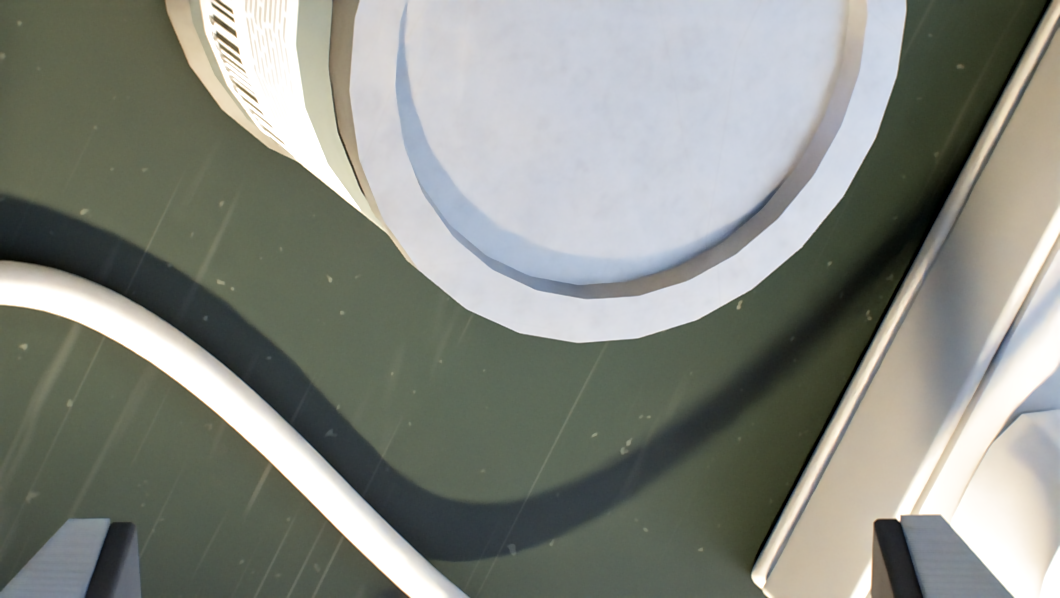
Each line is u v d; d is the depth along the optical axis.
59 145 0.391
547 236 0.346
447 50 0.330
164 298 0.407
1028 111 0.454
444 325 0.430
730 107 0.352
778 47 0.352
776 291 0.457
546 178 0.343
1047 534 0.436
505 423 0.442
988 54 0.459
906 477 0.449
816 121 0.358
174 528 0.421
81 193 0.395
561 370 0.443
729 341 0.456
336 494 0.425
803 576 0.462
